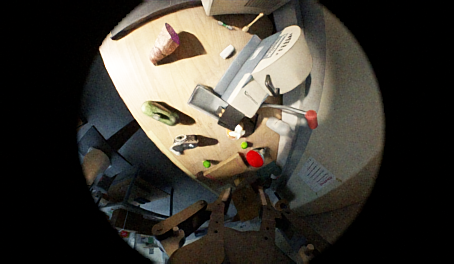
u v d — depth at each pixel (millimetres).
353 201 169
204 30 196
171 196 1538
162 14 121
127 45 124
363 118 137
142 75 192
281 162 683
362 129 147
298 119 399
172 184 1660
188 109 309
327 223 211
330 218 225
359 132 159
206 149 425
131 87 190
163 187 1608
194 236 2323
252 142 527
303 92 321
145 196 1280
